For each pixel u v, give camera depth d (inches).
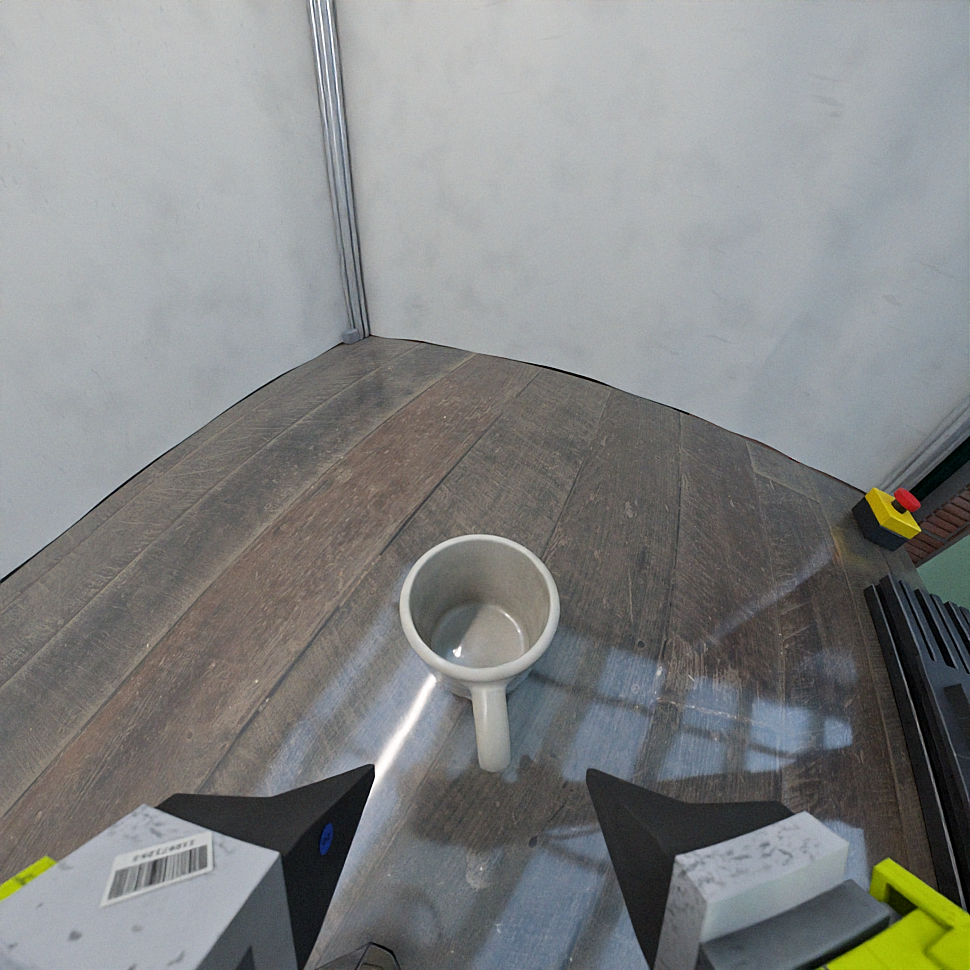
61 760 4.01
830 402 13.56
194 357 13.79
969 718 4.09
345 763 6.09
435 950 3.40
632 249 14.22
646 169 10.93
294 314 19.12
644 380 19.11
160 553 9.45
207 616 8.15
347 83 11.32
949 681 5.20
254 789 5.15
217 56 6.56
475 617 9.14
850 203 7.48
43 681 5.11
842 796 4.89
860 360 11.27
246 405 17.56
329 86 10.77
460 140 12.68
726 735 6.69
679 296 14.62
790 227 9.55
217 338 14.76
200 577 9.08
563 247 15.72
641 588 10.28
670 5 5.58
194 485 12.28
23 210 4.46
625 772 6.29
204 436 15.13
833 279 9.91
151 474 12.62
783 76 5.74
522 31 7.75
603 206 13.20
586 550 11.32
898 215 6.78
